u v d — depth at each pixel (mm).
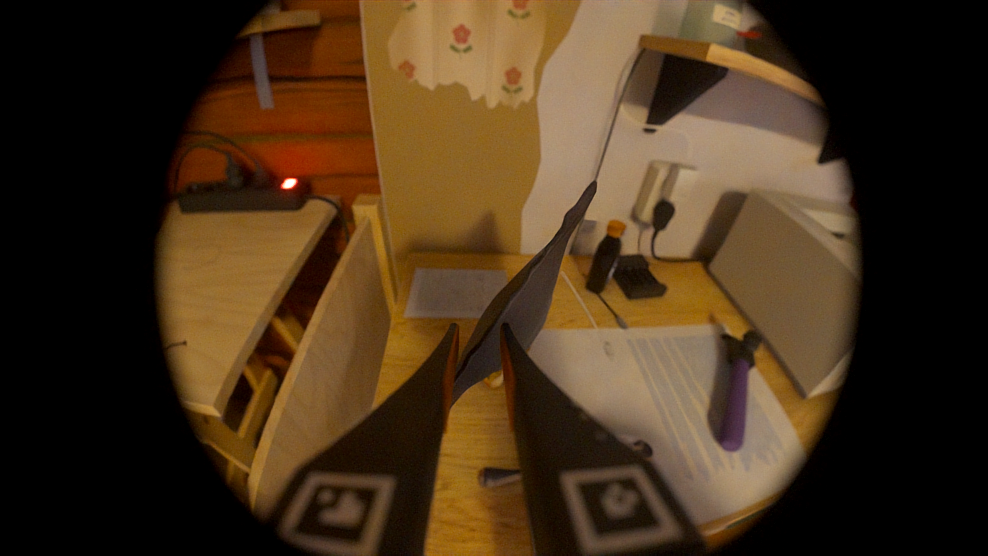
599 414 405
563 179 593
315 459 63
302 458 298
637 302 585
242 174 510
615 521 51
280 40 428
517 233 661
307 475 57
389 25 410
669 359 485
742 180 627
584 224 663
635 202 639
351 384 459
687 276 665
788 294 474
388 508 52
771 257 510
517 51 450
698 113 531
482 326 208
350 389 454
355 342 482
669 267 685
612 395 428
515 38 439
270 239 469
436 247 663
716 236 720
